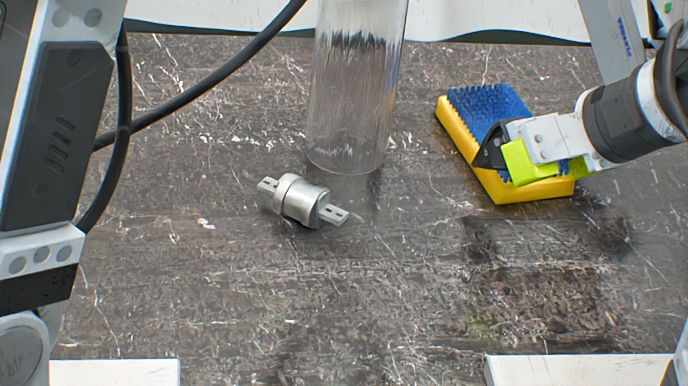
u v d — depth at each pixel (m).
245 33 1.283
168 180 0.811
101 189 0.507
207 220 0.780
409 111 0.912
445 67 0.971
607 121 0.739
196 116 0.877
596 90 0.770
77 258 0.475
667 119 0.722
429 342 0.710
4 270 0.445
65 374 0.638
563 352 0.715
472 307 0.739
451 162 0.863
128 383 0.638
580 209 0.833
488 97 0.897
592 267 0.783
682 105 0.709
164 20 0.979
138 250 0.749
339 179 0.832
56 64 0.422
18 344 0.467
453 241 0.789
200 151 0.842
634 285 0.772
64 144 0.445
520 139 0.738
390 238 0.785
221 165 0.831
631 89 0.734
